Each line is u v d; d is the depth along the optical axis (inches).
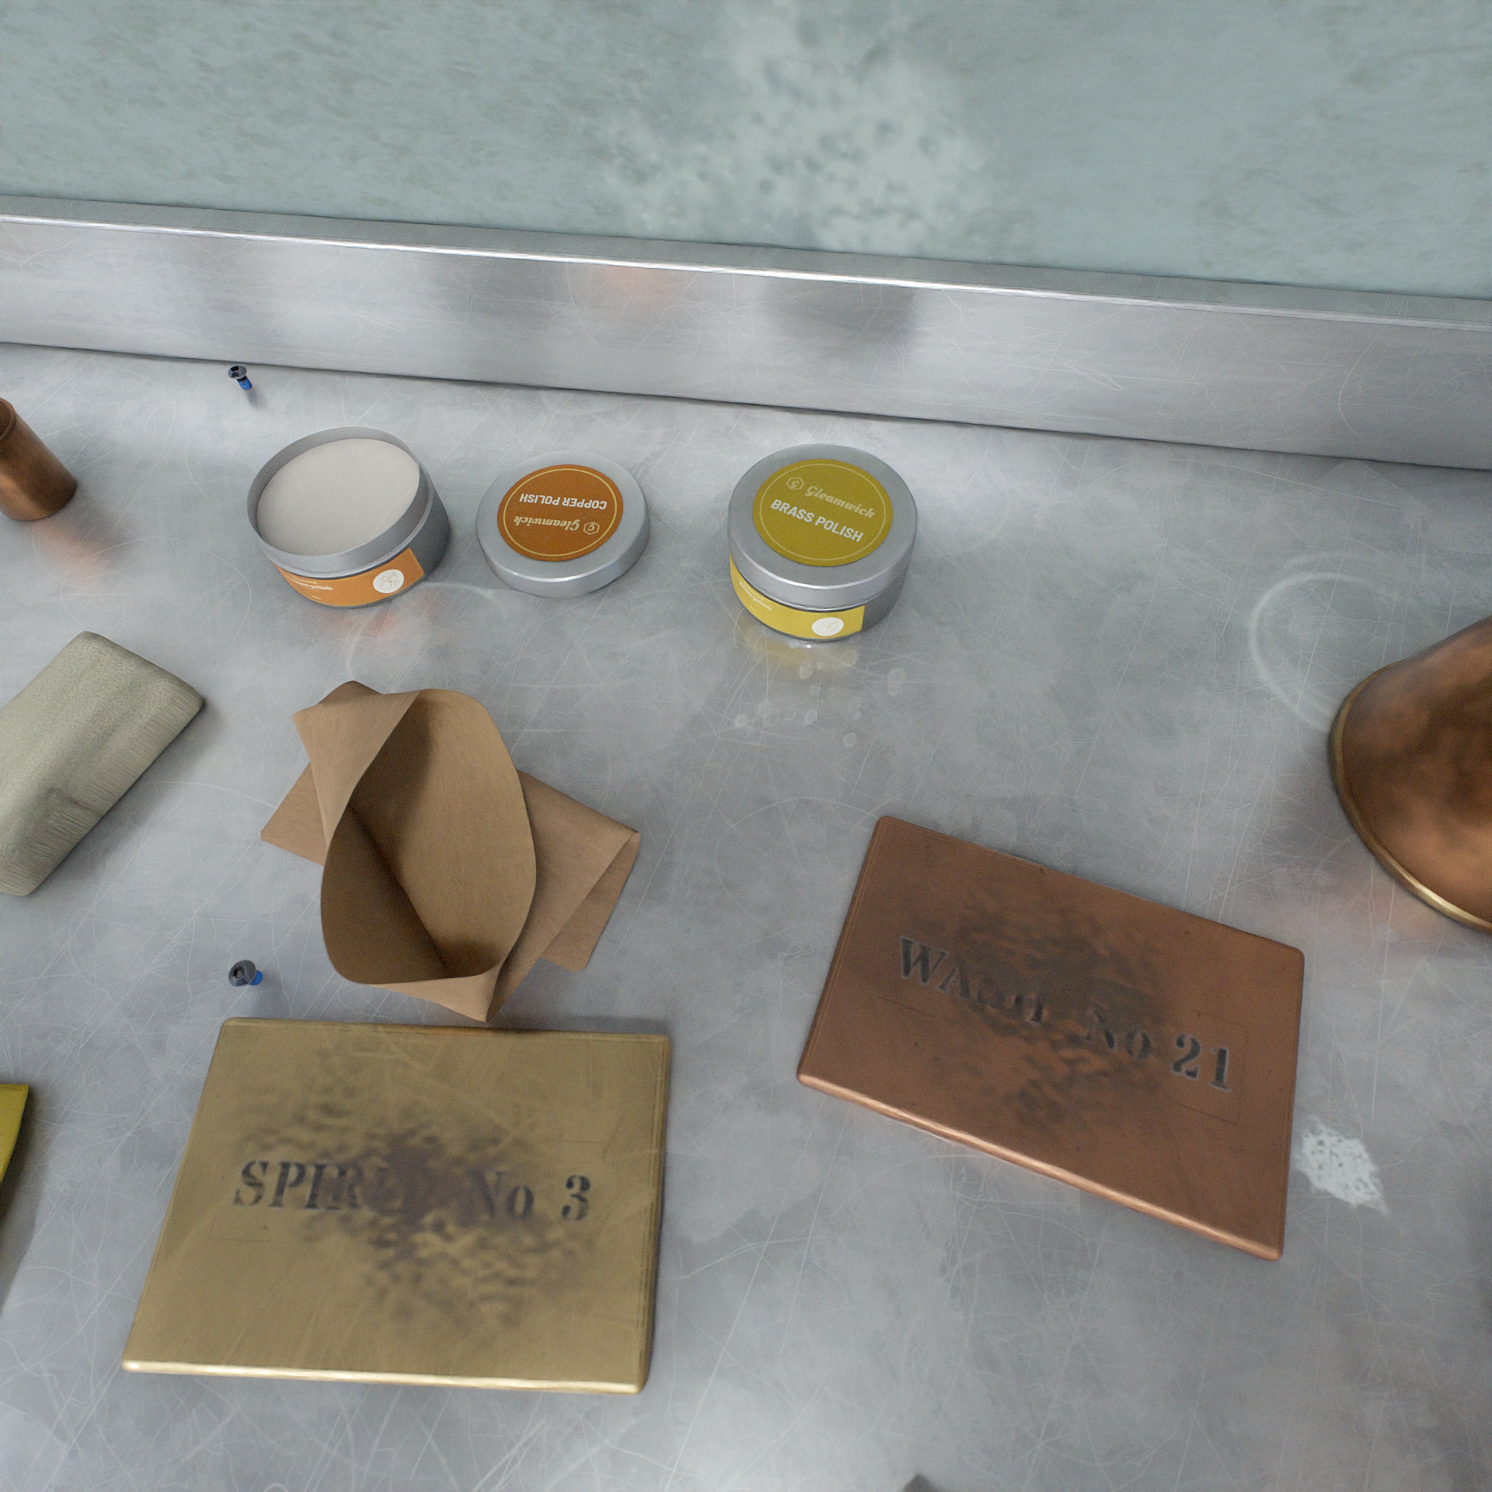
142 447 18.07
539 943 12.89
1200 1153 11.16
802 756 14.49
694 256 15.61
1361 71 12.25
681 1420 10.45
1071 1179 11.09
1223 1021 11.90
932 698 14.94
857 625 15.17
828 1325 10.86
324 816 12.67
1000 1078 11.63
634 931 13.20
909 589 16.00
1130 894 12.81
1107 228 14.72
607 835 13.23
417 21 13.39
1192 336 15.31
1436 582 15.85
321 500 15.68
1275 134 13.11
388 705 12.44
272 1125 11.54
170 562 16.65
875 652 15.39
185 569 16.57
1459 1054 12.15
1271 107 12.80
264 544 14.96
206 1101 11.69
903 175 14.43
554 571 15.66
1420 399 15.78
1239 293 14.88
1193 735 14.52
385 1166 11.29
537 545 15.92
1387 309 14.62
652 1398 10.55
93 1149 11.95
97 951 13.22
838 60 13.06
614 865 13.57
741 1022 12.57
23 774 13.71
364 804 13.66
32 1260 11.36
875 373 17.03
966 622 15.64
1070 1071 11.65
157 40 14.18
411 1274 10.73
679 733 14.73
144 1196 11.68
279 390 18.77
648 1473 10.23
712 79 13.53
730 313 16.27
